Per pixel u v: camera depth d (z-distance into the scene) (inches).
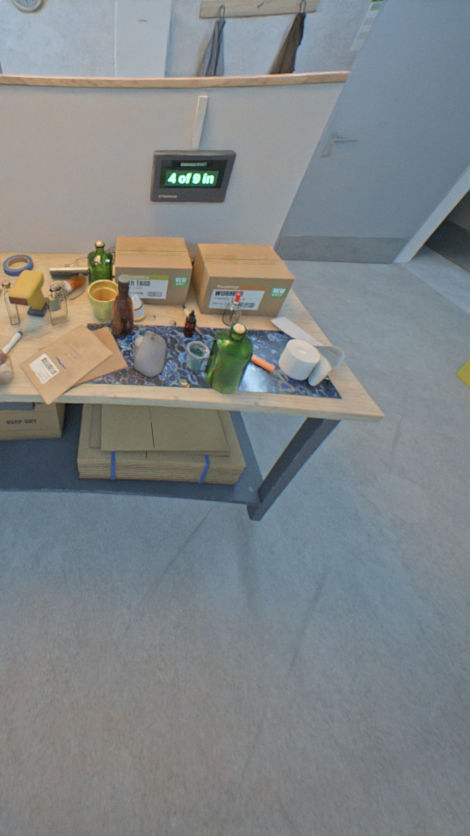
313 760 37.32
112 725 37.92
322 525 50.69
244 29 96.91
